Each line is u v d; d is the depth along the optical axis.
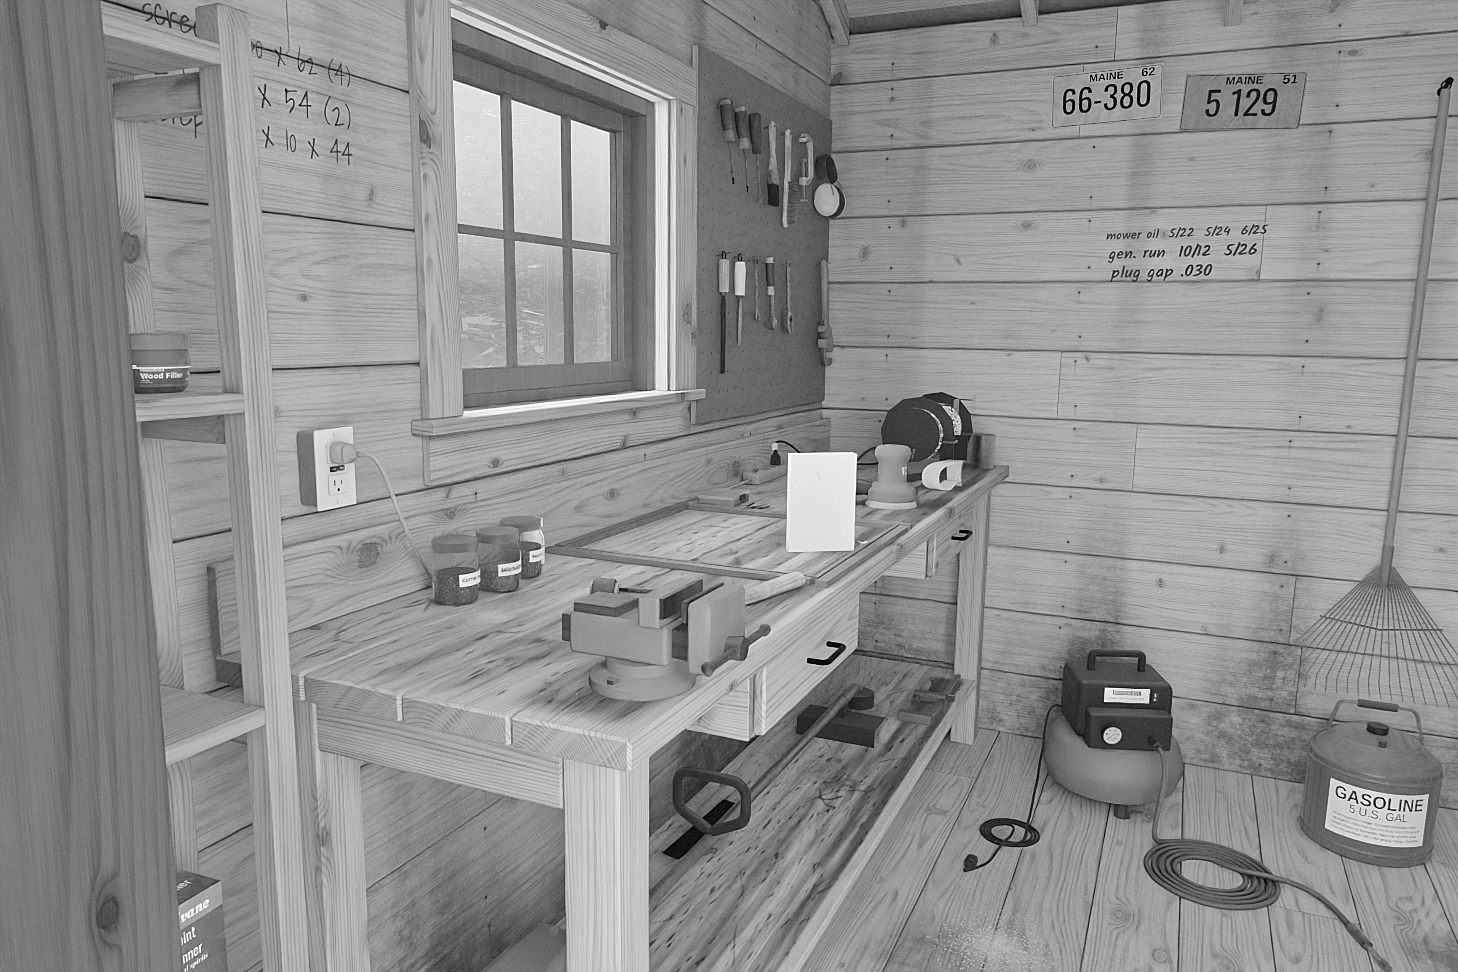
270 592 1.119
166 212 1.216
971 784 2.973
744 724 1.473
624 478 2.184
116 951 0.403
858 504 2.457
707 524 2.190
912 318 3.274
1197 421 2.973
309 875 1.359
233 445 1.088
